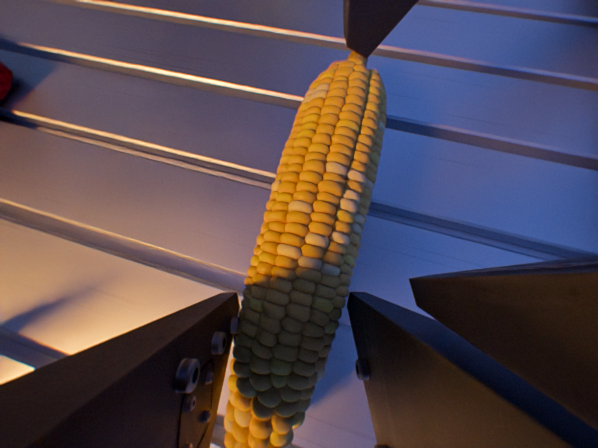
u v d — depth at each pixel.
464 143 0.153
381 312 0.064
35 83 0.175
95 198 0.142
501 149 0.149
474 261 0.120
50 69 0.178
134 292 0.123
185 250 0.129
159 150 0.154
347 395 0.104
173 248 0.129
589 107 0.145
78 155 0.152
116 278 0.126
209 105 0.160
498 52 0.163
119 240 0.145
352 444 0.099
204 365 0.060
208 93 0.163
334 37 0.175
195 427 0.055
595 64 0.155
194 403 0.052
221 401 0.106
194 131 0.154
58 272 0.128
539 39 0.165
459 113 0.148
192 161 0.155
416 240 0.124
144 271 0.126
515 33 0.167
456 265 0.119
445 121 0.147
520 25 0.170
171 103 0.162
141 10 0.198
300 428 0.101
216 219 0.134
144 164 0.148
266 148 0.147
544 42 0.164
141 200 0.140
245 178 0.155
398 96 0.155
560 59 0.158
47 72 0.178
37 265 0.130
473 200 0.130
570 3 0.174
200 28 0.185
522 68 0.158
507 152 0.150
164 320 0.058
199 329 0.058
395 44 0.170
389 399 0.058
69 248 0.132
